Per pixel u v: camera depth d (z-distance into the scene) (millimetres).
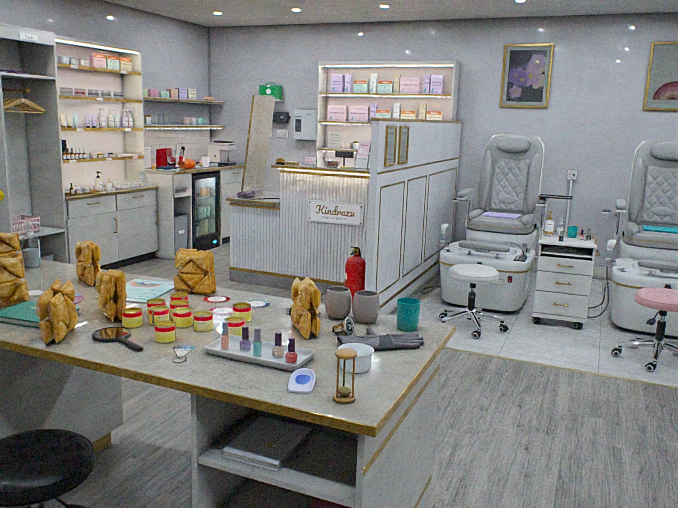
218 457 1706
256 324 2086
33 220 5050
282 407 1508
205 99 7299
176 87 6985
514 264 4748
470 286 4468
